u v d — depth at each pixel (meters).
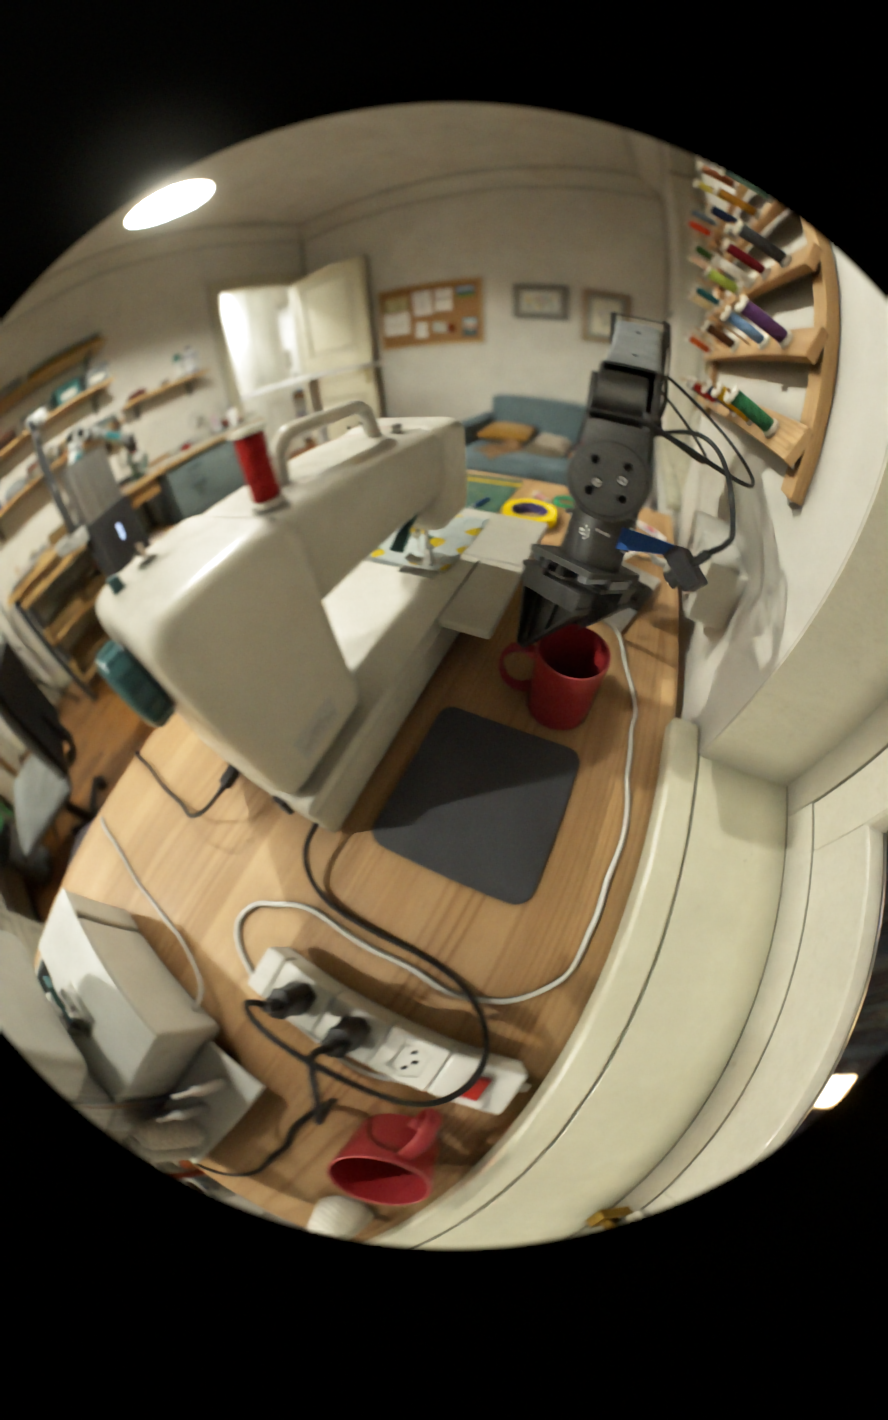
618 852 0.308
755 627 0.270
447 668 0.477
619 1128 0.091
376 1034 0.184
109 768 1.176
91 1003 0.090
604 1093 0.127
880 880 0.093
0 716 0.397
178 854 0.313
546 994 0.230
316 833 0.342
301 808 0.273
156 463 1.632
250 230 0.793
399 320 1.973
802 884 0.187
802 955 0.131
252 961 0.246
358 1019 0.187
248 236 0.856
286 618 0.209
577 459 0.203
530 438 2.166
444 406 2.549
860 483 0.096
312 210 0.829
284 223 0.910
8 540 0.802
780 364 0.163
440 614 0.419
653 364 0.216
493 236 1.139
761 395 0.236
